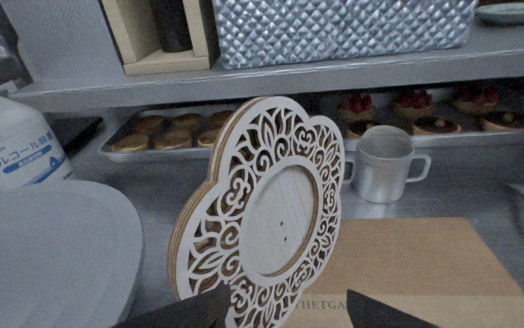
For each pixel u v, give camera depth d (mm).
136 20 428
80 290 189
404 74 359
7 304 186
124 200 266
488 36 396
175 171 470
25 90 432
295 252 250
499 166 389
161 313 92
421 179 364
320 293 261
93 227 240
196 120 618
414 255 283
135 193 431
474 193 352
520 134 412
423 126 460
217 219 166
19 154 354
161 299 278
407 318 90
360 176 354
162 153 485
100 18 407
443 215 328
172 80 389
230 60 389
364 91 626
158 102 410
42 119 380
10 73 511
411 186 375
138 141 563
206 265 165
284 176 220
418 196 358
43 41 431
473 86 530
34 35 428
